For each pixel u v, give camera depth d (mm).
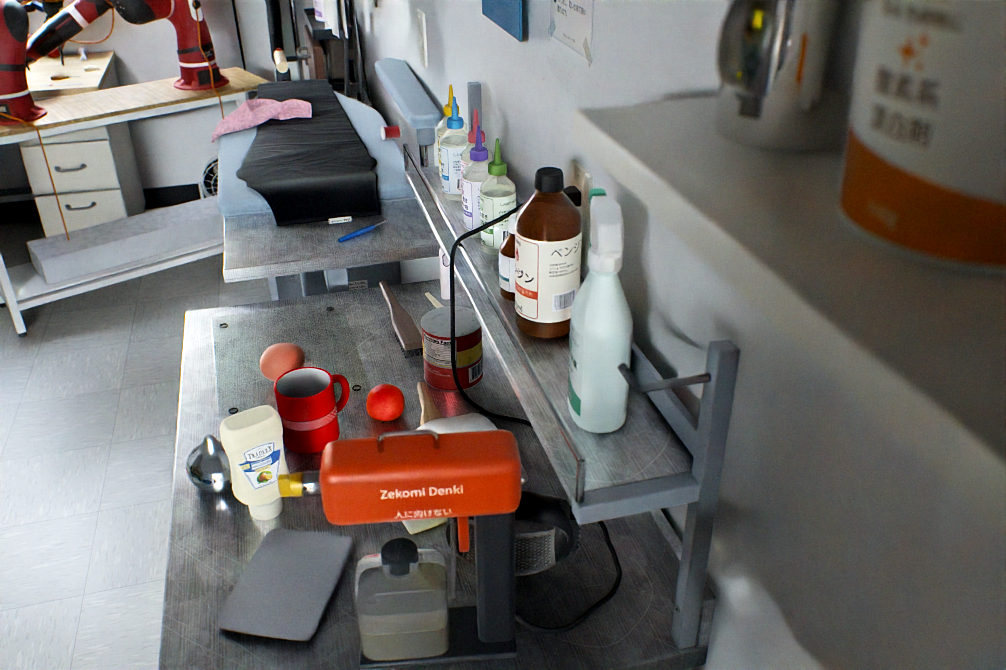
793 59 438
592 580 1013
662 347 973
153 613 2099
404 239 1750
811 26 429
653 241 955
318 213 1833
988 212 323
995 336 299
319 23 3225
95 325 3302
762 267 349
